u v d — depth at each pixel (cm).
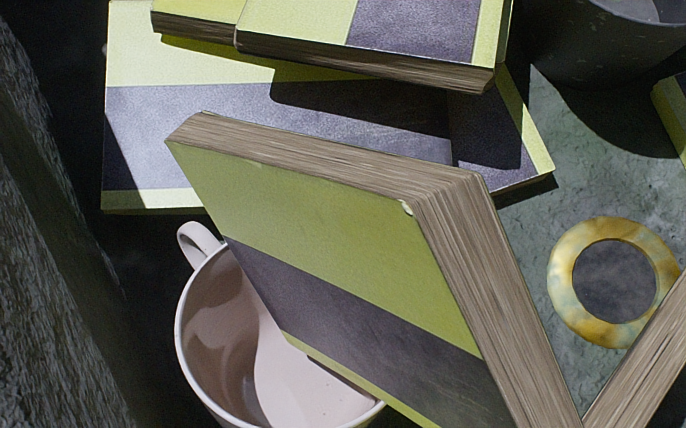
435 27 33.3
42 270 26.6
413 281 19.7
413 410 26.6
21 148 31.3
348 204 20.0
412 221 17.5
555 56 39.5
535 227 40.1
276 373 36.6
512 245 39.8
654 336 27.3
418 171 18.7
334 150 22.0
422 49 32.5
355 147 21.7
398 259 19.6
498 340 19.2
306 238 24.5
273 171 23.1
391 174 19.0
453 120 39.7
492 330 19.0
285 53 34.0
